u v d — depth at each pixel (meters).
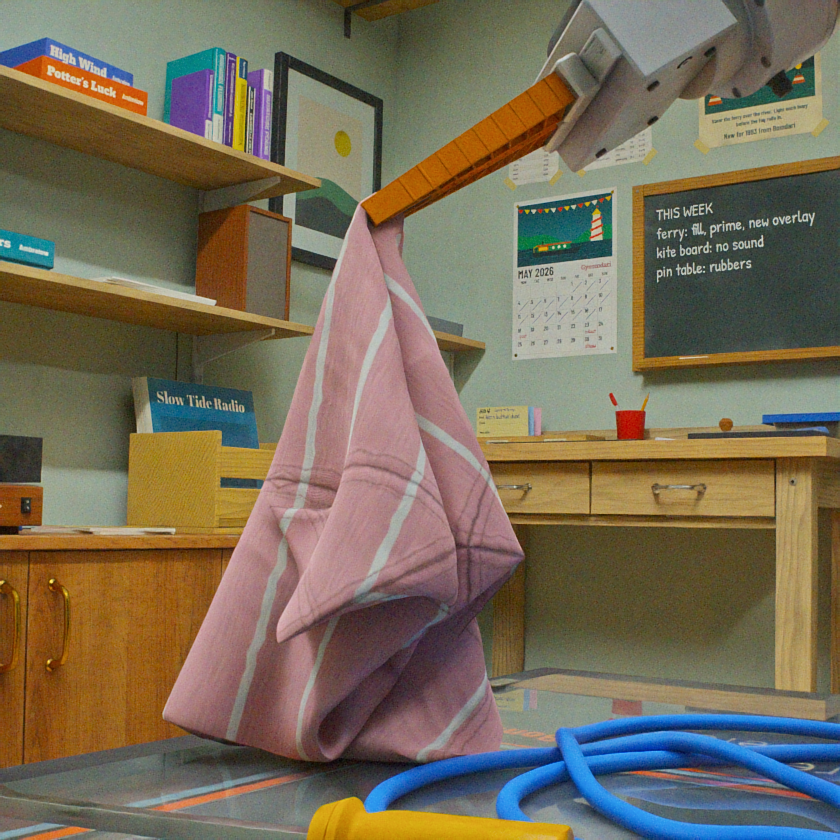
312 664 0.454
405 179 0.493
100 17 2.423
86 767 0.471
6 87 1.983
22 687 1.755
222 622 0.474
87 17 2.394
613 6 0.488
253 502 2.284
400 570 0.426
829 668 2.464
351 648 0.445
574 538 2.852
